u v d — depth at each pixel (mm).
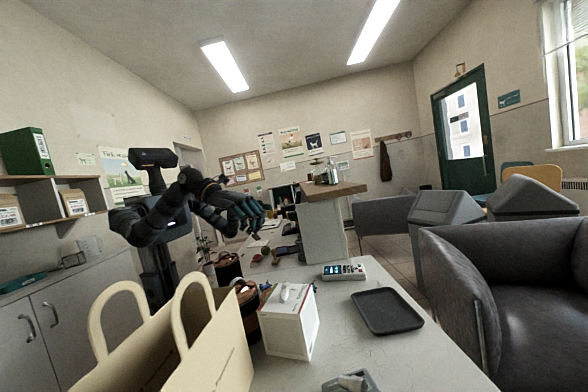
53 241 1407
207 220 1094
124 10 1724
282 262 1021
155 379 372
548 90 1936
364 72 3816
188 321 474
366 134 3931
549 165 1767
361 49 2954
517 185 1387
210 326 338
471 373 369
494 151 2561
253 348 525
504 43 2221
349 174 4030
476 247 1006
